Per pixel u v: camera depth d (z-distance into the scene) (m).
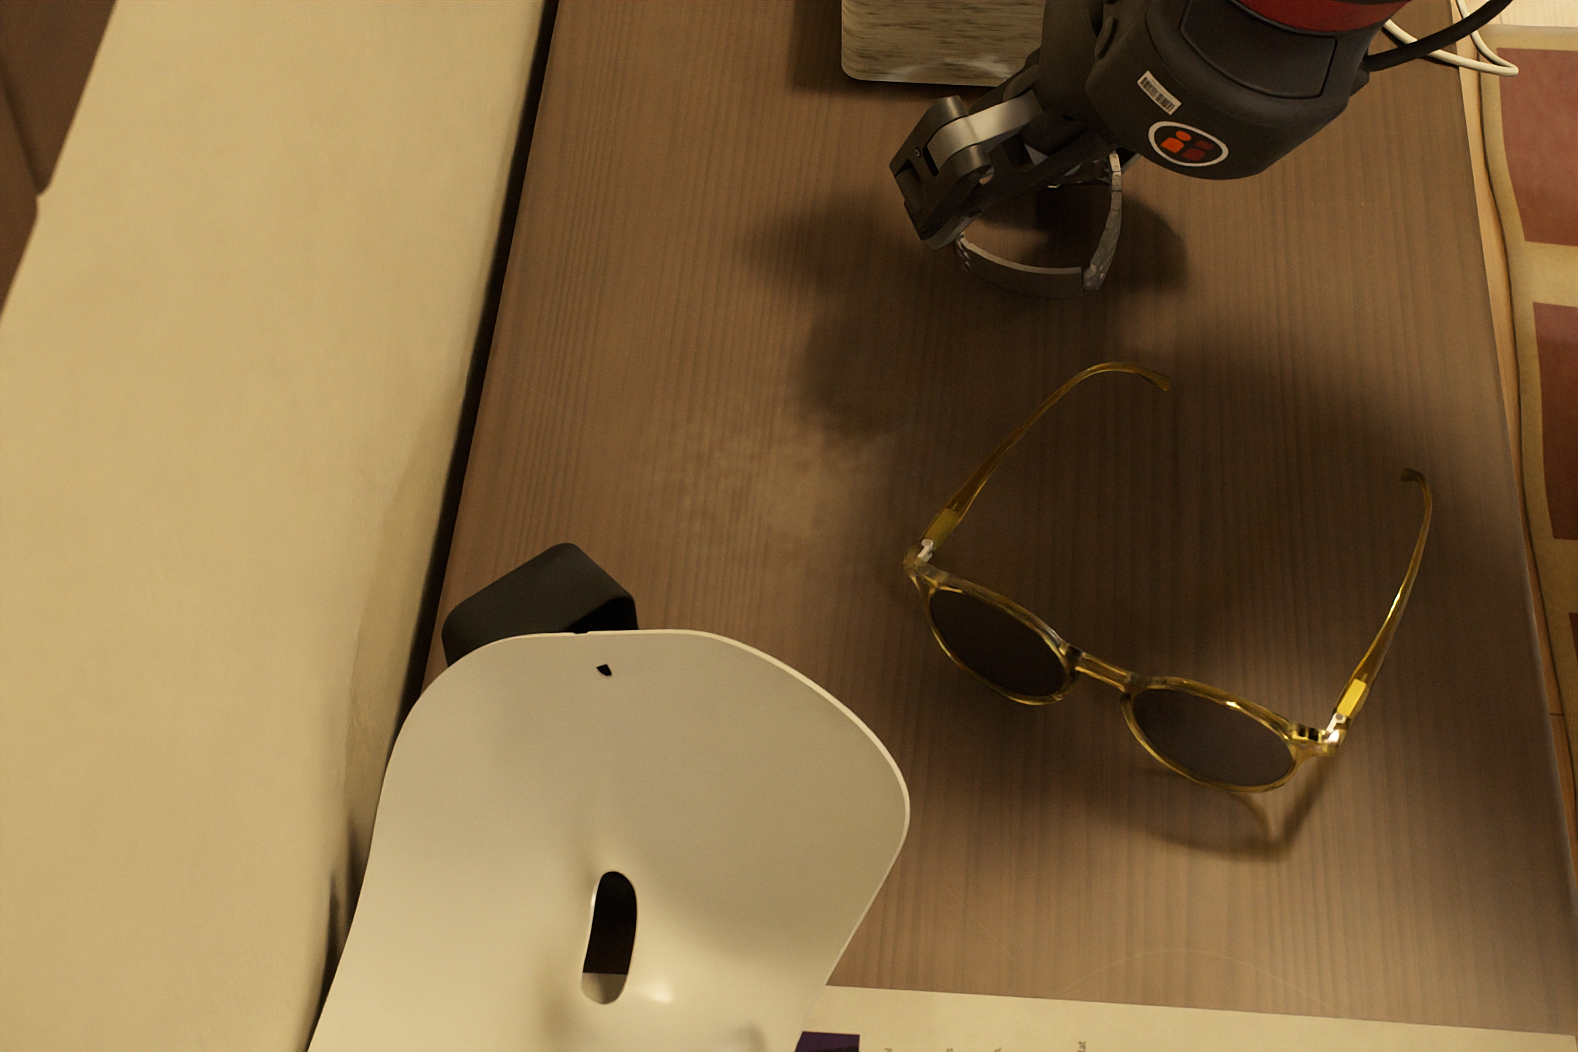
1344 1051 0.734
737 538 0.857
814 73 1.006
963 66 0.992
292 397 0.694
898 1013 0.743
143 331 0.565
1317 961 0.753
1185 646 0.826
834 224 0.952
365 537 0.789
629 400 0.897
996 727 0.806
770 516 0.863
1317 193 0.959
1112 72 0.743
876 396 0.897
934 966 0.753
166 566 0.589
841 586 0.843
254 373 0.655
